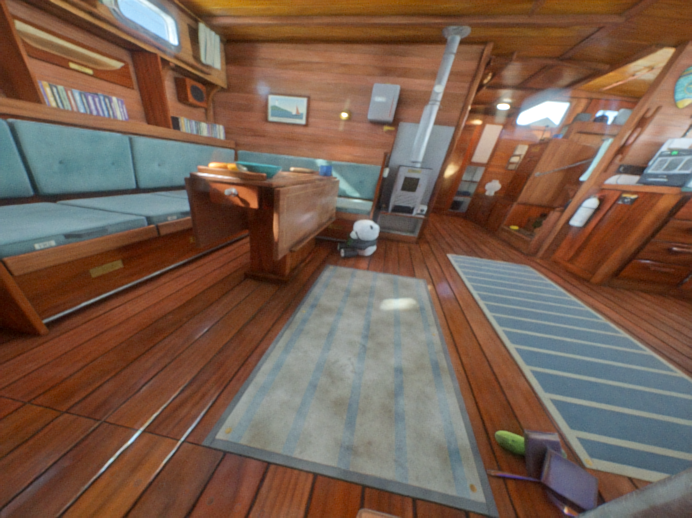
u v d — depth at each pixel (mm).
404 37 1737
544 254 2262
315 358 815
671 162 1516
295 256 1364
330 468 524
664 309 1497
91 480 467
